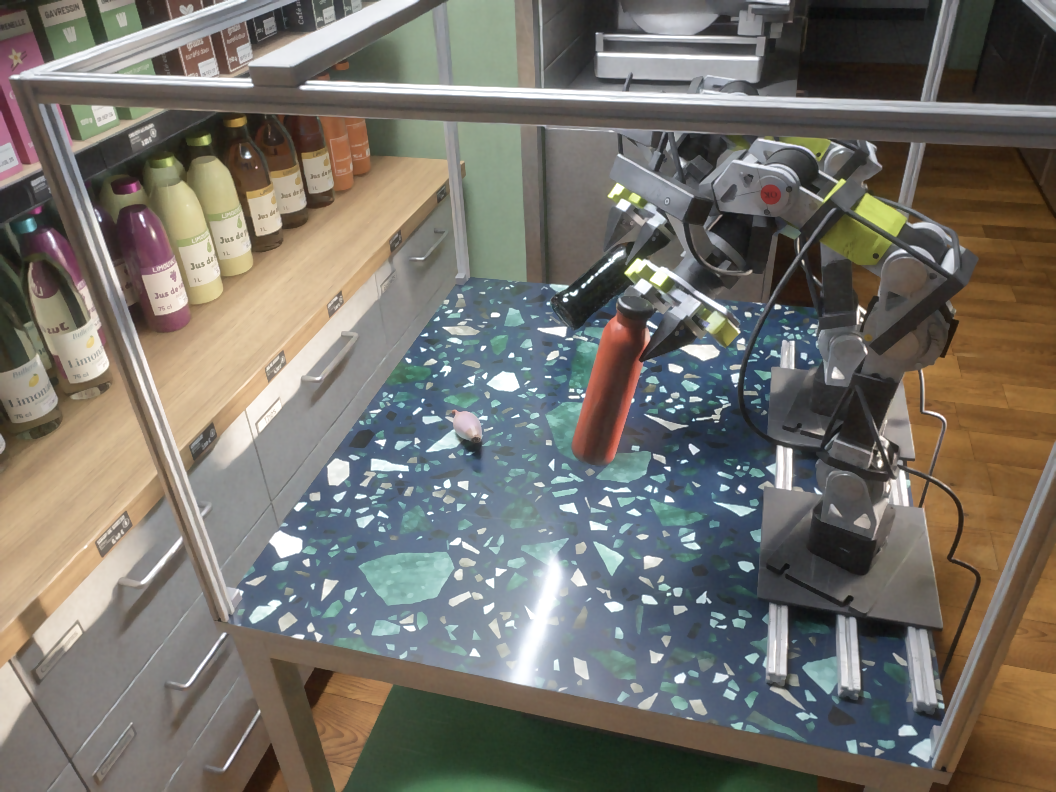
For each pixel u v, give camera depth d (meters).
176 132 1.281
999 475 2.259
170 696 1.258
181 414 1.246
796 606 0.991
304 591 1.068
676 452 1.269
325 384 1.600
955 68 5.601
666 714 0.905
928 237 0.833
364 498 1.210
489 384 1.439
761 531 1.089
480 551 1.114
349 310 1.657
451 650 0.984
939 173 4.069
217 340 1.421
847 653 0.939
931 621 0.960
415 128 2.137
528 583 1.065
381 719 1.452
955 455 2.334
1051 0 0.763
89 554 1.033
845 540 0.996
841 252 0.830
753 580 1.055
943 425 1.271
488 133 2.090
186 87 0.631
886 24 6.762
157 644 1.213
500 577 1.075
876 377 0.884
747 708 0.906
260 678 1.102
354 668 1.031
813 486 1.195
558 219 2.246
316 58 0.631
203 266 1.491
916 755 0.855
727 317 0.856
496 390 1.424
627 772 1.355
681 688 0.930
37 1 1.076
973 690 0.767
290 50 0.636
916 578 1.013
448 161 1.620
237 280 1.606
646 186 0.818
